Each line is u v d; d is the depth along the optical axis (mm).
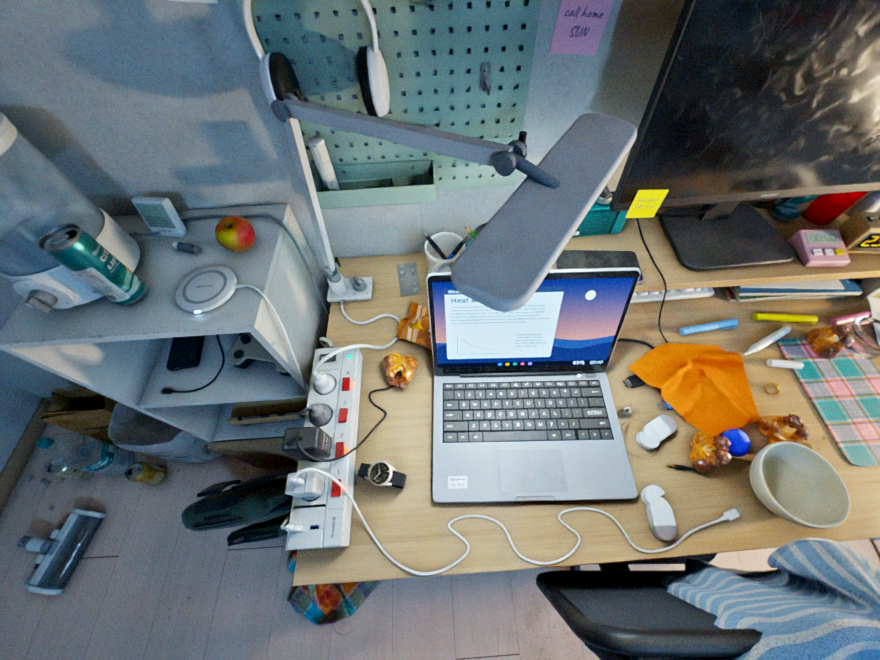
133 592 1100
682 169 528
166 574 1124
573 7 475
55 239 473
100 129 567
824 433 592
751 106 462
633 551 512
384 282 791
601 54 525
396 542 527
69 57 484
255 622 1055
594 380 636
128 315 562
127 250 590
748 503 540
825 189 582
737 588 449
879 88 457
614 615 414
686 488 554
